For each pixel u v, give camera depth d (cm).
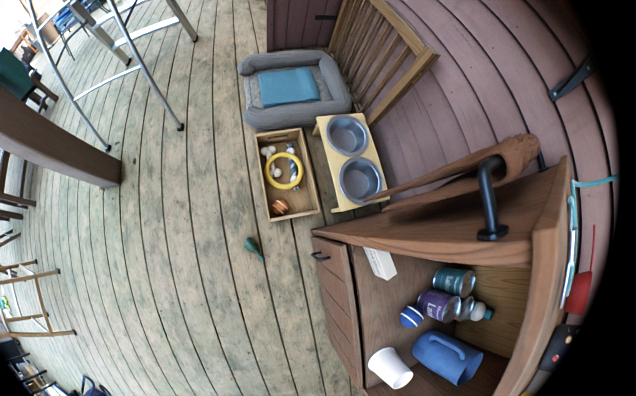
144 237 72.7
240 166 84.7
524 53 11.9
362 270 38.5
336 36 84.3
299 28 90.9
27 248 52.0
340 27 78.1
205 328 63.6
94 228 70.1
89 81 96.6
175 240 73.9
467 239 11.3
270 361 60.5
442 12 29.9
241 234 77.0
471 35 25.0
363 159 71.5
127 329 56.6
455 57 33.1
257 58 85.2
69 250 63.3
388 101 60.2
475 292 29.4
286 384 56.0
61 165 40.3
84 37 119.8
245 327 65.7
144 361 51.3
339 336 45.8
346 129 81.1
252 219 78.9
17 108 15.4
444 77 40.2
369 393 25.3
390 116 72.8
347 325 38.2
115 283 63.7
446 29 31.7
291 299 70.5
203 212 78.3
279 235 77.8
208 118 90.4
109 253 67.8
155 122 88.5
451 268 35.1
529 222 6.1
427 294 34.6
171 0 63.6
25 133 20.7
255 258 74.6
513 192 15.0
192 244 74.2
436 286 36.0
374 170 71.0
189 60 101.3
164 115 90.0
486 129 30.7
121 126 86.8
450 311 26.0
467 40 26.9
